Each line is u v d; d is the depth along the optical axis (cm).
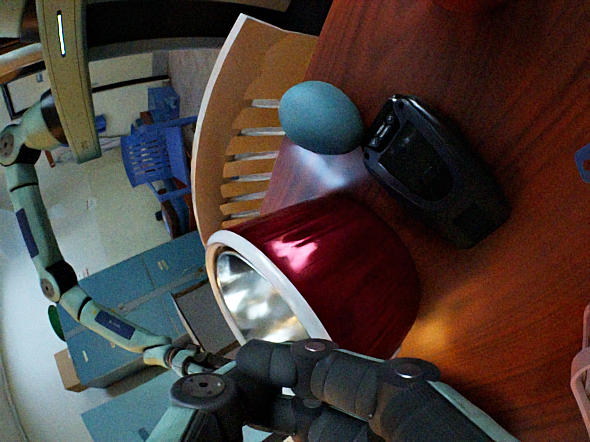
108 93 207.7
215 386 7.6
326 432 7.7
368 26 14.8
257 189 44.0
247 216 48.7
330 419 8.2
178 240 200.5
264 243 15.5
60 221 204.8
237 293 27.3
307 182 27.2
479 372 17.2
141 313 152.7
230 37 19.3
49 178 215.4
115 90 211.5
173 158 178.8
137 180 180.3
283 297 13.4
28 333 126.6
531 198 11.1
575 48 5.1
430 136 12.9
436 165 13.3
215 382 7.9
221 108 26.4
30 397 94.8
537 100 8.7
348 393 7.1
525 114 9.7
